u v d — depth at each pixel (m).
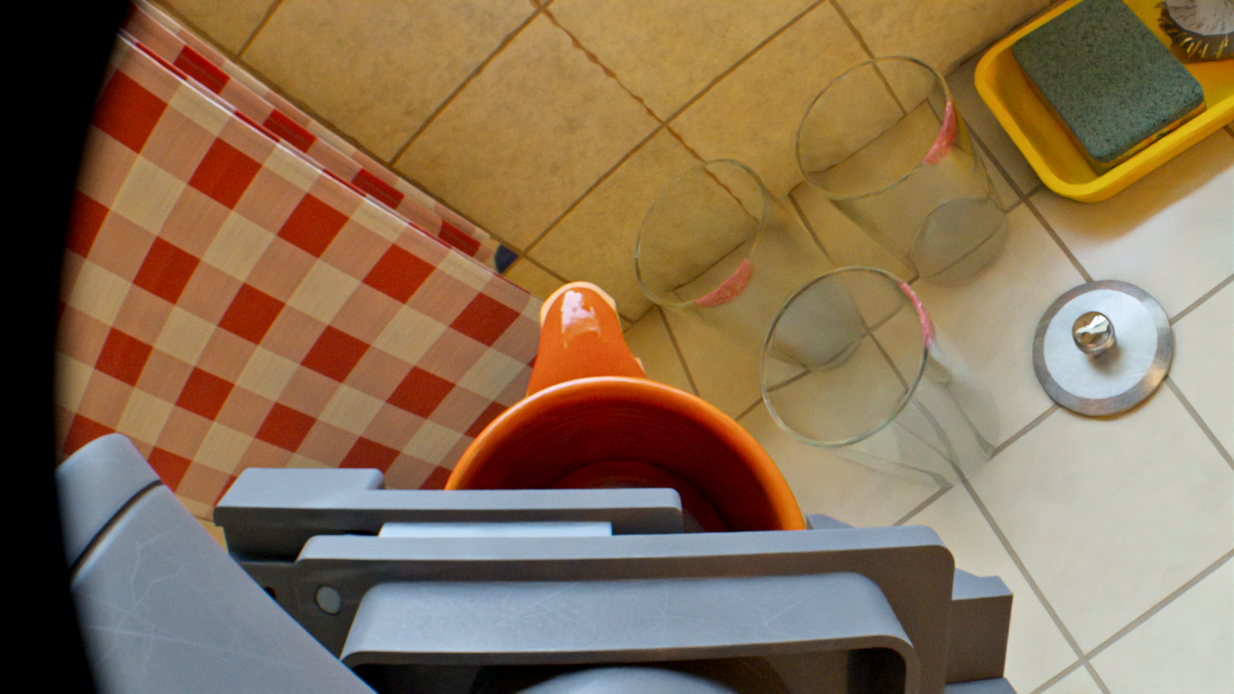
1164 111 0.445
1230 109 0.449
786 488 0.187
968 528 0.442
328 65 0.268
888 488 0.456
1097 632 0.415
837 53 0.462
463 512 0.120
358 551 0.100
